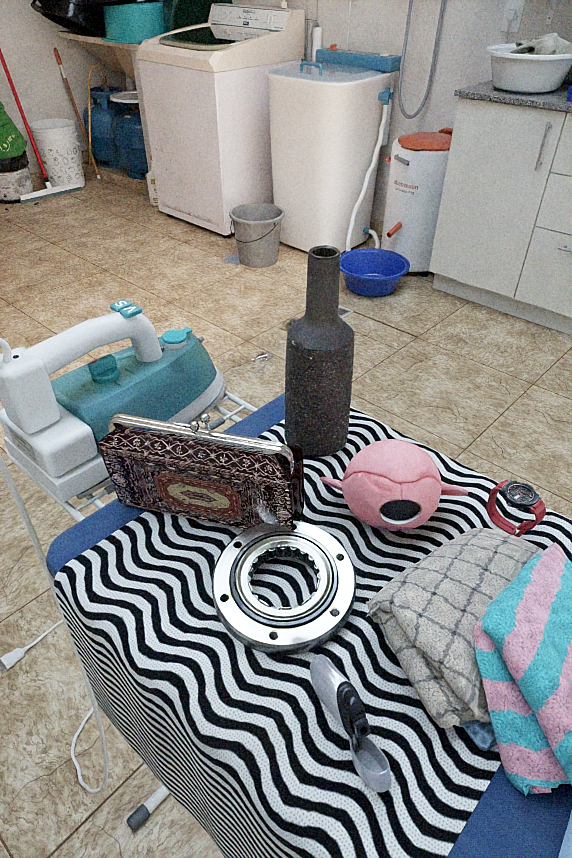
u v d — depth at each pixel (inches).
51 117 160.33
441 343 99.01
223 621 18.02
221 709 16.35
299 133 112.99
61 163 156.39
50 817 44.71
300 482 20.50
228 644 17.90
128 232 137.52
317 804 14.58
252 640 17.41
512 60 86.72
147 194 158.91
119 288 114.62
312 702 16.54
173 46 119.98
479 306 109.46
